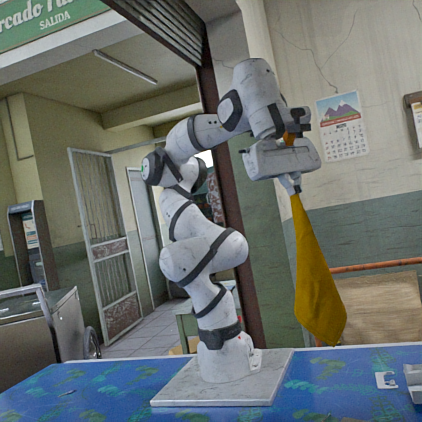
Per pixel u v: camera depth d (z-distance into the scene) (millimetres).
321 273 866
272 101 895
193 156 1369
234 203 2252
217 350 1109
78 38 3499
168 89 5353
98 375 1383
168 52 4158
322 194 2924
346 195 2872
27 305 2868
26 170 4514
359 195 2844
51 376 1463
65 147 4975
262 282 2184
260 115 896
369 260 2851
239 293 2252
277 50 2960
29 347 2554
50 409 1179
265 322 2194
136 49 3941
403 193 2753
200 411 998
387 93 2744
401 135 2734
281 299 2157
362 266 1852
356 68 2796
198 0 1948
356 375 1031
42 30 3591
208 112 2266
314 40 2873
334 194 2898
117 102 5492
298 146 930
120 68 4336
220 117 1005
